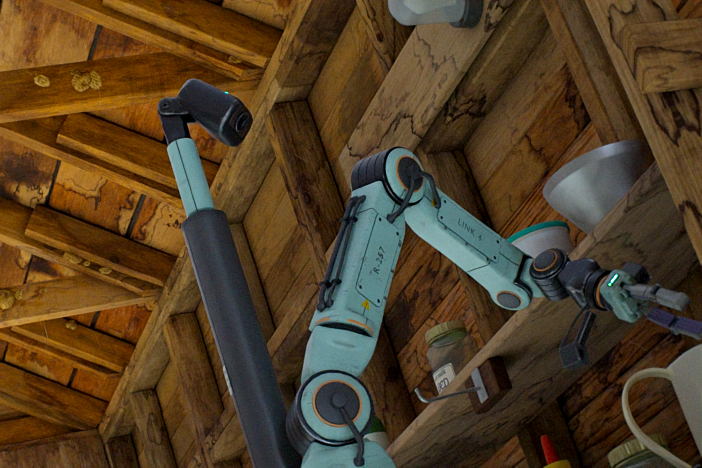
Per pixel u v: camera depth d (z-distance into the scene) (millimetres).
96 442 5702
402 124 3029
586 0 1554
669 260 2148
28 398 5692
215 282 1675
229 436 4341
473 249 1735
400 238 1652
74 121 4213
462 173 3018
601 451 2715
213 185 4168
